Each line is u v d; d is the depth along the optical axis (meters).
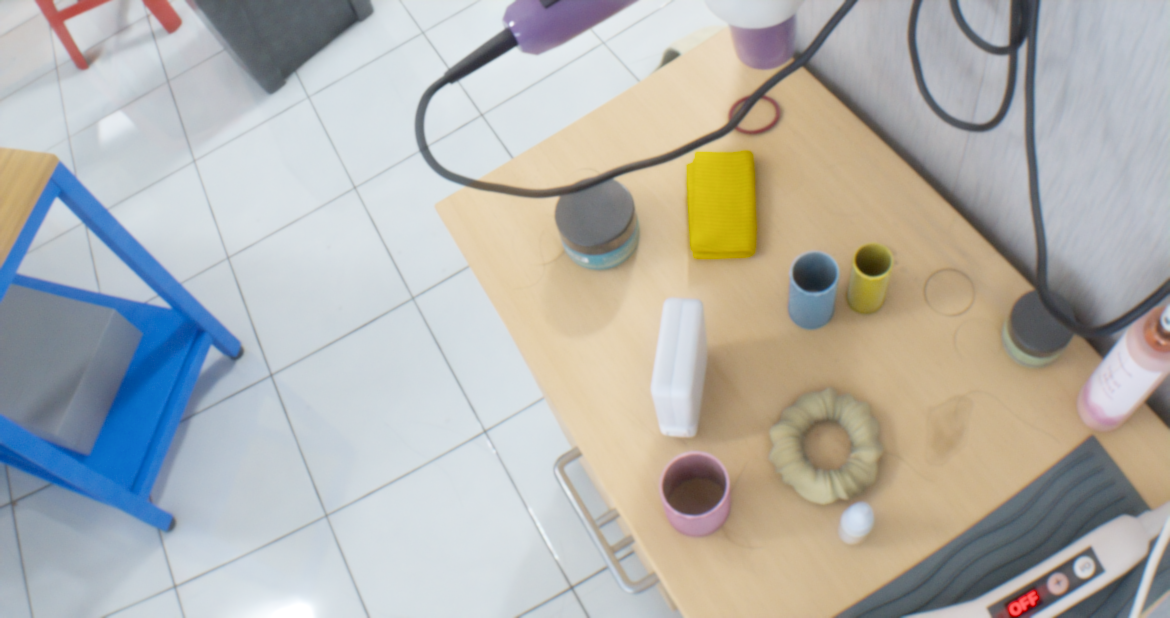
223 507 1.451
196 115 2.172
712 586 0.537
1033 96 0.459
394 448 1.442
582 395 0.673
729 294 0.689
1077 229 0.539
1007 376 0.554
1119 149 0.469
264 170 1.980
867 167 0.718
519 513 1.297
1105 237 0.511
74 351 1.482
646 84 0.864
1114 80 0.452
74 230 2.035
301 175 1.936
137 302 1.663
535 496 1.308
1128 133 0.456
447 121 1.909
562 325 0.722
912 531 0.510
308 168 1.943
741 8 0.602
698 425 0.624
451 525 1.316
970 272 0.620
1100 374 0.479
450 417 1.451
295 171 1.949
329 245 1.785
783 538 0.542
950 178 0.681
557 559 1.226
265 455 1.502
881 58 0.707
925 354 0.593
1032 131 0.462
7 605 1.408
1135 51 0.426
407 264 1.696
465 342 1.543
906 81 0.685
